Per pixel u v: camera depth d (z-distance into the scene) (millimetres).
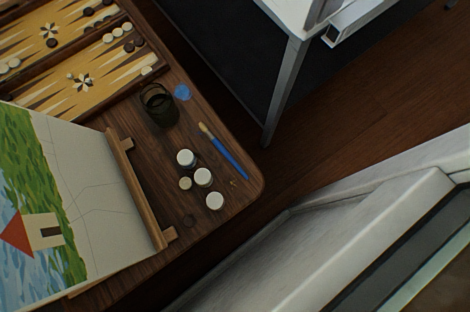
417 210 234
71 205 384
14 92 690
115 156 567
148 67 696
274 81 955
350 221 281
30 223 313
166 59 718
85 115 644
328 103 1175
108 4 762
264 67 973
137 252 458
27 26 752
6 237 280
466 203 229
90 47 727
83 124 665
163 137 653
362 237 229
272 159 1105
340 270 221
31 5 754
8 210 298
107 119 670
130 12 767
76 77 700
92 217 409
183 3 1067
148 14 1337
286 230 720
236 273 672
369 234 229
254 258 681
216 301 537
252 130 1145
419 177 250
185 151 594
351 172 1083
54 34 742
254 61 981
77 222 377
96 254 375
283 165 1097
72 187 406
